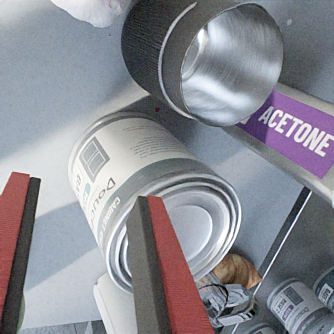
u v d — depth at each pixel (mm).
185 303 51
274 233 515
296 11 348
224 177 414
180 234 249
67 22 263
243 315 423
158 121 333
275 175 453
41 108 284
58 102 288
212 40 305
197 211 246
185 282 55
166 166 233
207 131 370
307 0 347
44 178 314
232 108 258
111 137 280
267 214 485
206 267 276
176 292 52
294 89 275
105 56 287
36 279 363
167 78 221
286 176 464
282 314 808
